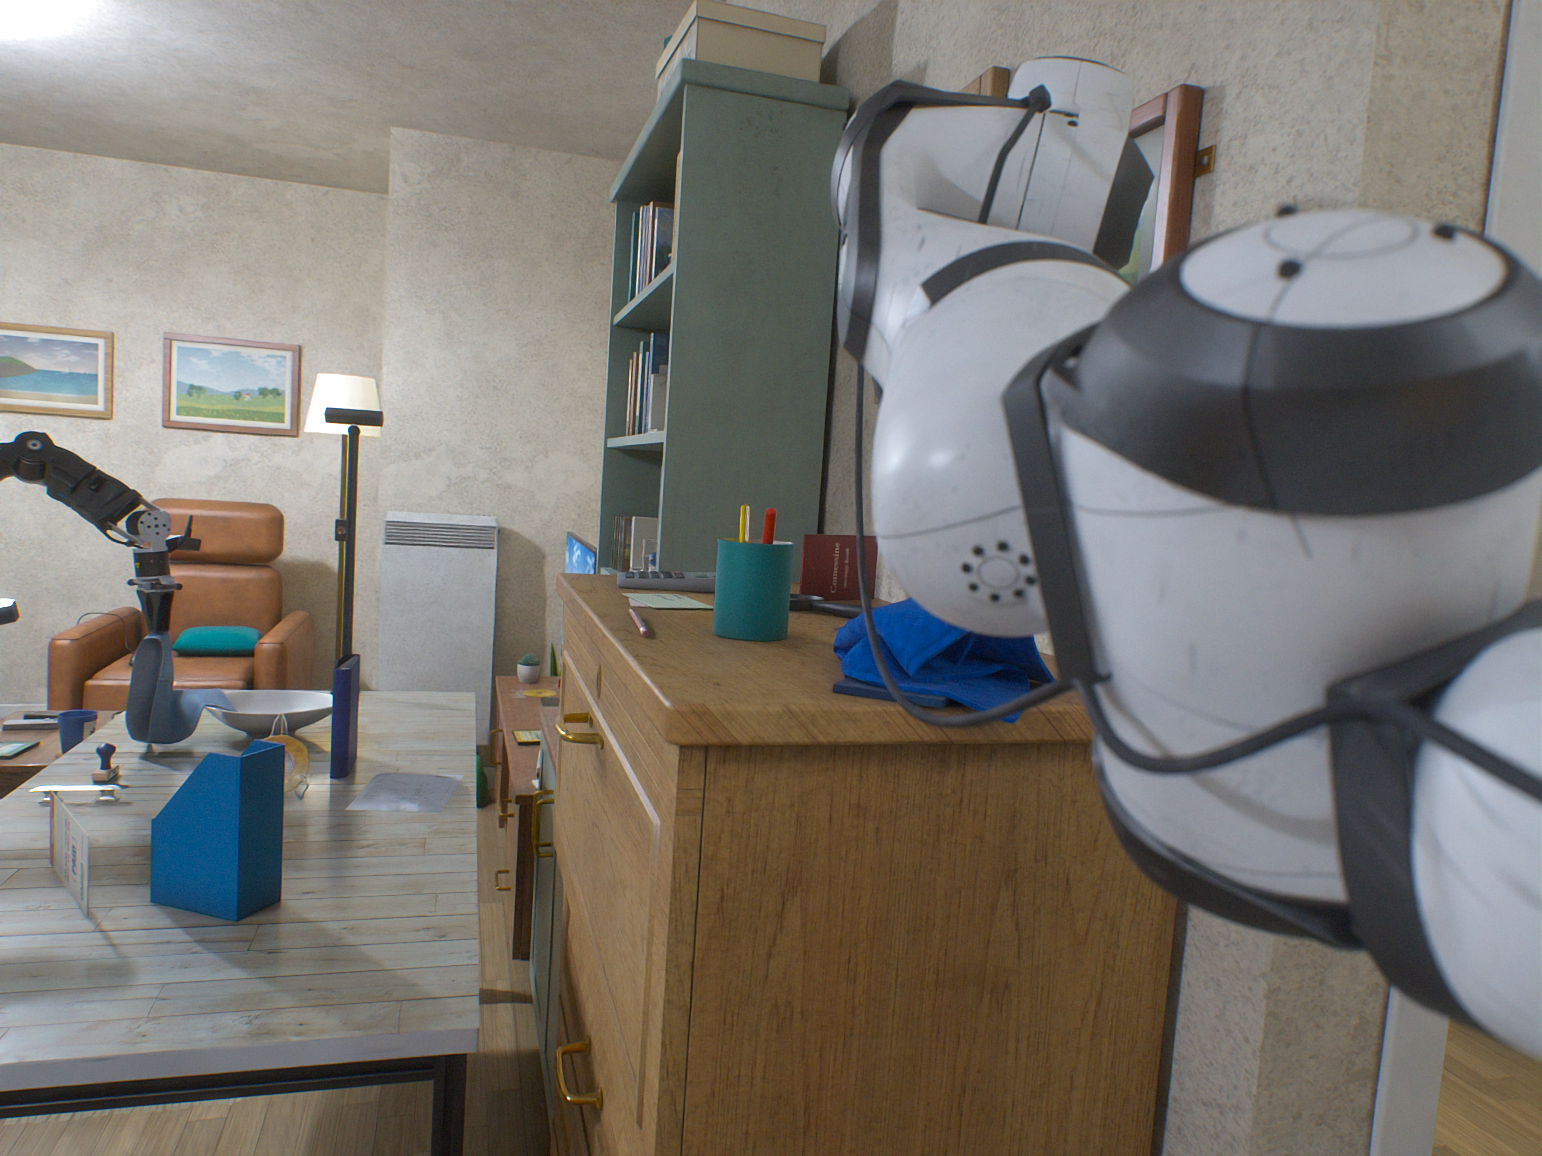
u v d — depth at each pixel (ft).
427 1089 7.166
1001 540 1.093
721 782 2.462
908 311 1.414
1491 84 2.516
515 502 13.606
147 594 6.325
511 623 13.752
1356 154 2.450
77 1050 3.162
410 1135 6.667
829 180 5.674
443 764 6.390
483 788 13.131
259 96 11.971
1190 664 0.884
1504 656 0.735
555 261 13.433
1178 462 0.806
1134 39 3.297
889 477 1.161
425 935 4.081
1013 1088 2.782
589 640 4.108
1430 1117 2.762
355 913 4.235
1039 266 1.317
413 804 5.609
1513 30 2.486
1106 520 0.921
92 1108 3.180
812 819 2.538
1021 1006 2.763
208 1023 3.358
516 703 11.398
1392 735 0.751
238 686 12.749
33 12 10.011
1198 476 0.795
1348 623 0.797
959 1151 2.755
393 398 13.059
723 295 5.577
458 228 13.066
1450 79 2.481
